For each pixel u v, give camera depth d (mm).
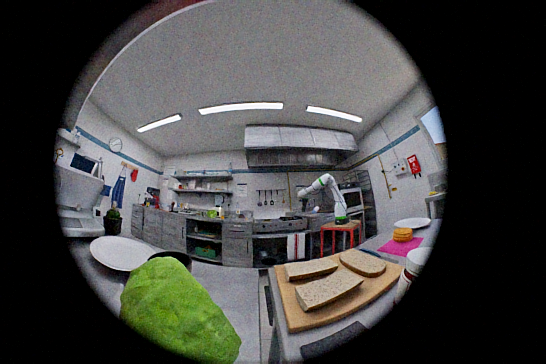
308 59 641
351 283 77
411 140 501
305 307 71
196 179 2314
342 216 842
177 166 2488
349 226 686
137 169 1681
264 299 636
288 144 1491
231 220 1350
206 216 1610
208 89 1030
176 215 1393
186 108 1255
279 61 722
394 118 736
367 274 81
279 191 2151
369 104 879
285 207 2033
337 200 1059
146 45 311
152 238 1263
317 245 1518
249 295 137
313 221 1233
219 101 1228
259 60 729
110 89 469
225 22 355
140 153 1766
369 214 1402
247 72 863
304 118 1494
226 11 262
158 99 979
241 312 90
